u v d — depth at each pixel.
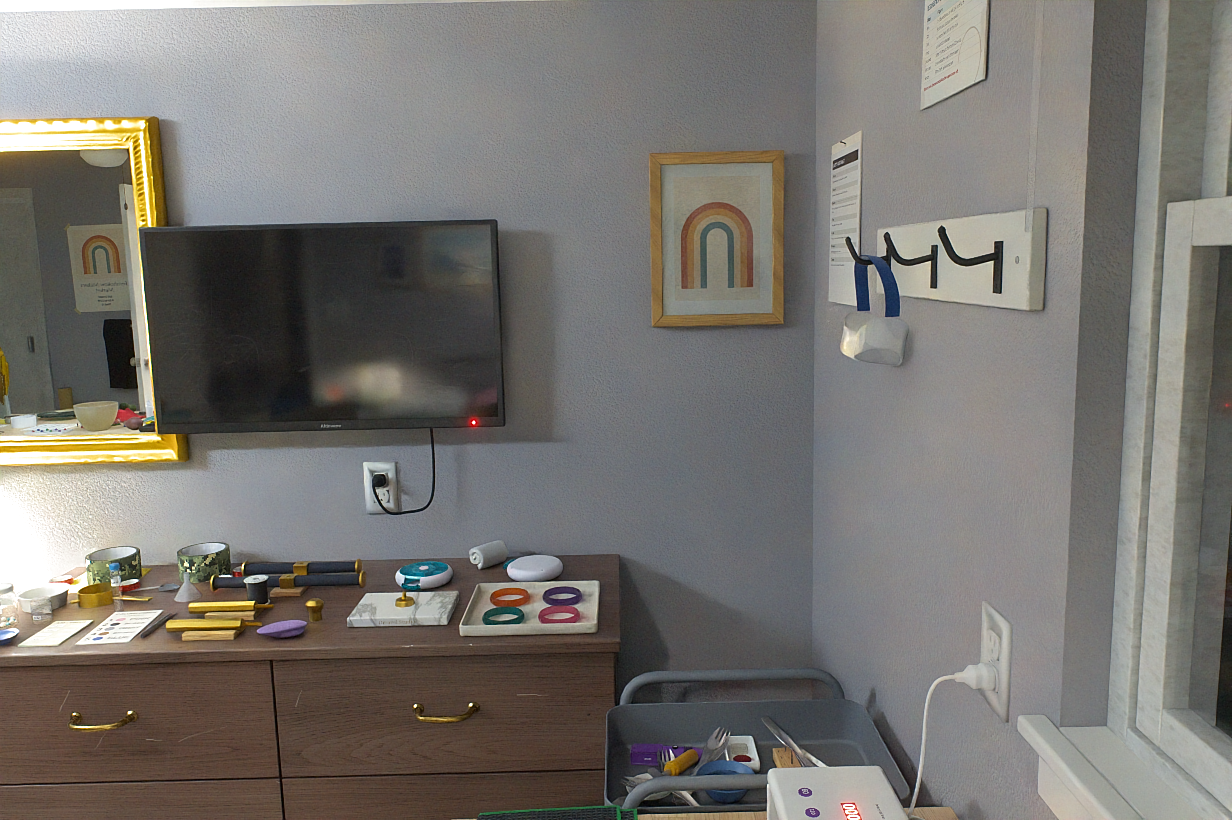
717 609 2.091
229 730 1.613
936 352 1.236
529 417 2.025
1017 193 0.976
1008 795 1.035
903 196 1.363
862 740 1.525
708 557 2.073
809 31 1.915
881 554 1.522
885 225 1.457
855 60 1.614
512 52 1.916
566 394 2.018
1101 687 0.903
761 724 1.552
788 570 2.079
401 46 1.912
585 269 1.980
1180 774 0.791
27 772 1.621
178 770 1.623
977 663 1.117
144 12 1.898
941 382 1.220
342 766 1.625
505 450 2.035
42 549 2.057
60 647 1.607
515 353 2.004
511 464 2.039
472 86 1.925
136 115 1.927
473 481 2.044
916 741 1.360
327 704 1.608
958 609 1.177
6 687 1.599
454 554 2.067
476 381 1.943
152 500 2.044
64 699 1.603
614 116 1.936
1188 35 0.783
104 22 1.900
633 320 1.997
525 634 1.614
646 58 1.920
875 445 1.543
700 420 2.029
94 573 1.902
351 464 2.036
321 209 1.957
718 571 2.078
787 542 2.070
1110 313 0.851
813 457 2.043
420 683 1.604
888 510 1.476
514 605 1.747
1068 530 0.882
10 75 1.913
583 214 1.964
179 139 1.935
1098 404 0.863
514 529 2.060
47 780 1.624
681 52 1.919
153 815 1.635
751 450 2.039
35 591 1.831
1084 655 0.898
